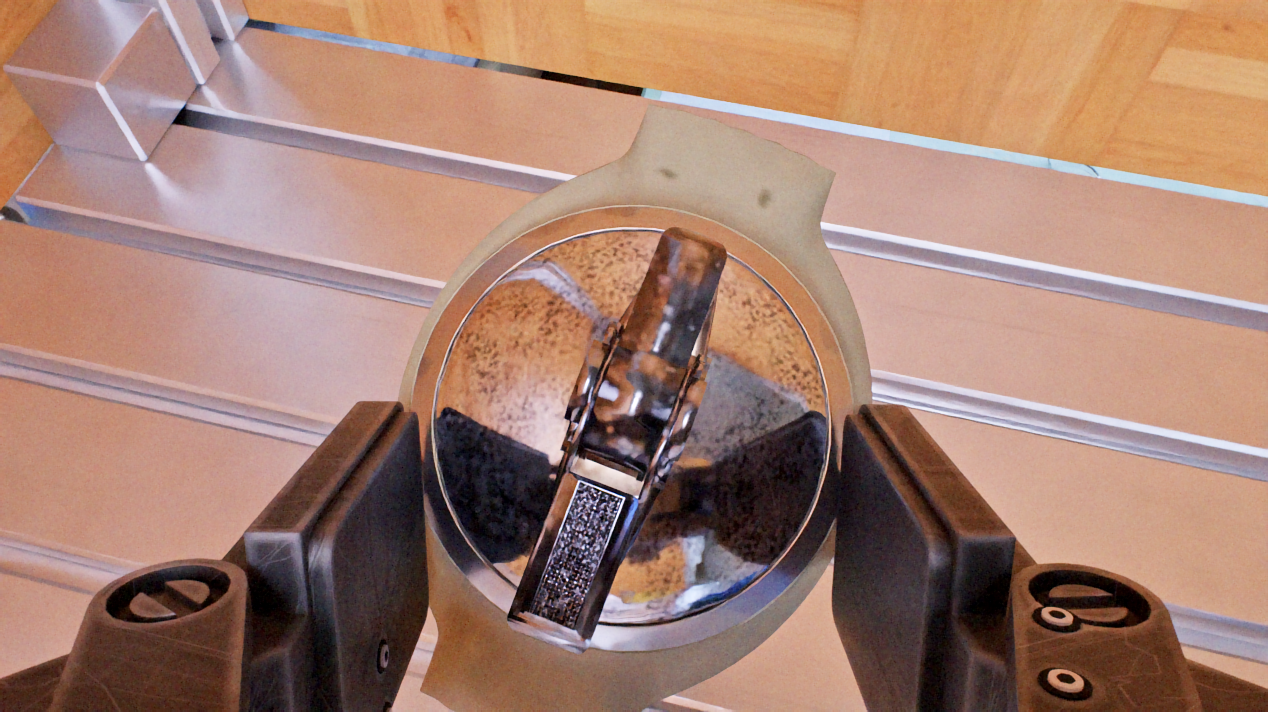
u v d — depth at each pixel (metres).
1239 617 0.255
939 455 0.104
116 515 0.266
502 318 0.121
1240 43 0.287
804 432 0.120
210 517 0.266
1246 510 0.271
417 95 0.354
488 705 0.135
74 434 0.279
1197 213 0.328
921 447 0.106
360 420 0.113
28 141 0.329
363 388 0.288
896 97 0.334
